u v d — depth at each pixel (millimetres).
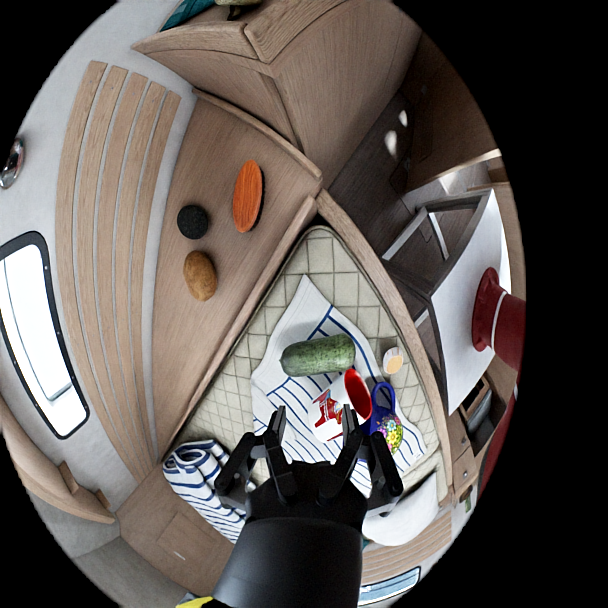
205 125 315
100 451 418
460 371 209
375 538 270
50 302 170
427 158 356
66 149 98
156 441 993
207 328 450
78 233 203
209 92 262
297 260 311
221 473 101
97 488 386
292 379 363
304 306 315
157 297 516
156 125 258
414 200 611
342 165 661
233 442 529
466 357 194
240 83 147
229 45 73
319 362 266
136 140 235
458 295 199
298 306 320
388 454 77
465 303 187
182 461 490
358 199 774
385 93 315
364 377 294
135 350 520
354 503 60
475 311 160
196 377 525
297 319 327
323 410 254
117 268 343
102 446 431
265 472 510
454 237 498
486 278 119
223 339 435
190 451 581
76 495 166
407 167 577
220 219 360
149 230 405
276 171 290
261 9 53
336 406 233
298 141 248
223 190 341
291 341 343
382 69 162
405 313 284
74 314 246
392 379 273
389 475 62
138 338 517
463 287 186
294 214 298
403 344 261
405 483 288
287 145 239
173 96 242
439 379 344
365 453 99
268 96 141
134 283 420
